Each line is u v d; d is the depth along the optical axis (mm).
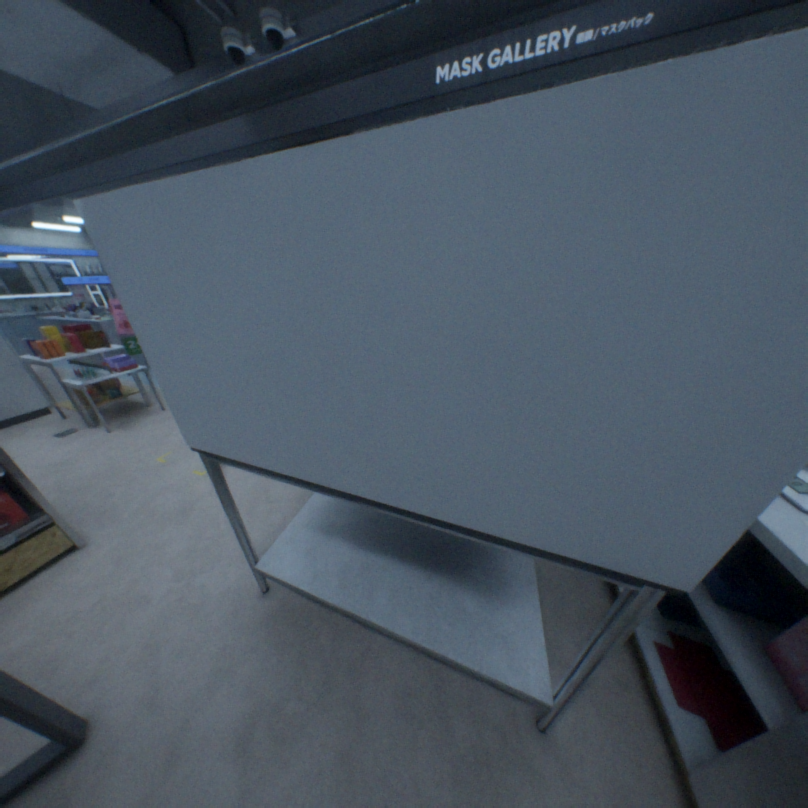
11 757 841
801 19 1181
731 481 343
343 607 1007
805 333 264
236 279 492
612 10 1276
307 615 1176
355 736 863
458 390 427
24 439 2577
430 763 812
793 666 613
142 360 4447
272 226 420
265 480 1971
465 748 836
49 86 2097
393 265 379
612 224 280
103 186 2992
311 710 917
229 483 1951
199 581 1320
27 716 733
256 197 409
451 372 418
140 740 866
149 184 470
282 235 421
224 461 847
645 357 320
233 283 498
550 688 799
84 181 3004
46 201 3476
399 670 1005
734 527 366
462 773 794
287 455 676
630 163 258
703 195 250
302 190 380
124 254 572
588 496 425
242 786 783
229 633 1122
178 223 484
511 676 824
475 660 860
